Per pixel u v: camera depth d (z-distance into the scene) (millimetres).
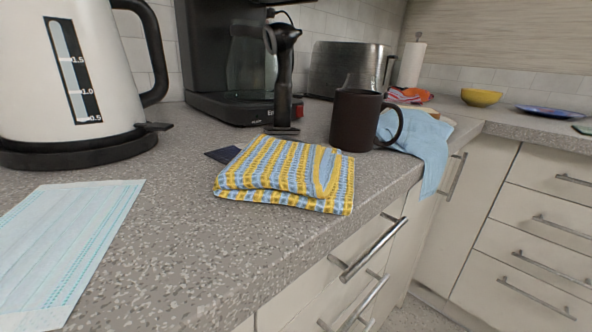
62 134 285
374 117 399
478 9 1191
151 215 229
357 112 389
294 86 987
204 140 422
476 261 941
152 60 404
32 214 217
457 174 751
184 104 663
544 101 1112
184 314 147
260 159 306
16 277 158
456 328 1103
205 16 533
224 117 502
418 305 1194
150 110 579
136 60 590
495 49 1186
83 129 294
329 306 433
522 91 1154
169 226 217
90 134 300
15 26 245
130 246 193
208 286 166
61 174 284
